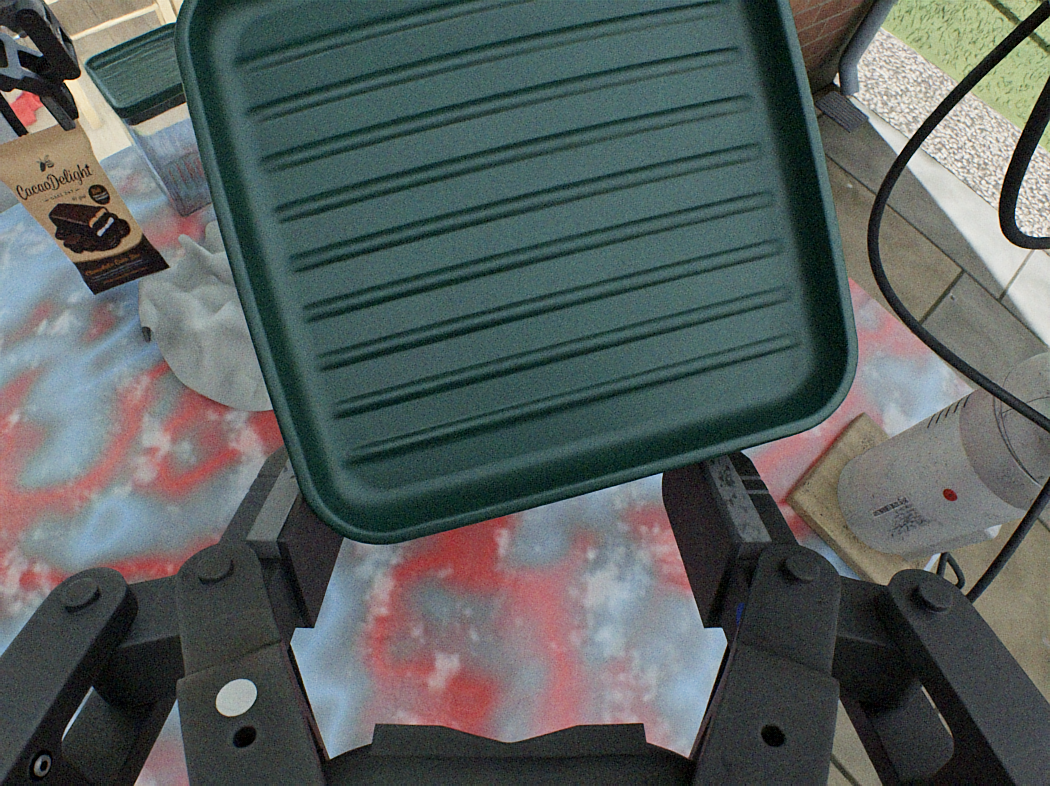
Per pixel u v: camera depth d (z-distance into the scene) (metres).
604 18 0.089
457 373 0.096
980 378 0.279
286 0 0.085
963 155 1.995
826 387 0.097
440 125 0.090
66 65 0.276
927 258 1.698
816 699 0.057
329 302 0.093
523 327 0.096
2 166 0.352
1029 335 1.612
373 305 0.094
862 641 0.074
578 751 0.059
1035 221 1.881
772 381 0.101
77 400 0.446
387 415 0.096
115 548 0.400
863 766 1.034
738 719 0.055
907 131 2.007
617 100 0.091
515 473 0.099
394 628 0.401
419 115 0.089
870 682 0.077
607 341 0.097
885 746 0.074
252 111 0.087
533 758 0.057
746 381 0.100
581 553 0.441
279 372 0.088
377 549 0.425
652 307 0.097
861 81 2.123
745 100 0.092
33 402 0.440
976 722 0.057
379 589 0.412
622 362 0.098
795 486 0.486
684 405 0.100
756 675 0.059
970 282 1.678
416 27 0.087
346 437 0.097
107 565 0.393
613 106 0.092
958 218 1.813
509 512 0.093
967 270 1.701
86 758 0.069
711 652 0.417
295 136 0.089
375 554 0.423
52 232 0.410
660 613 0.426
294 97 0.087
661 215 0.095
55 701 0.058
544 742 0.060
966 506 0.349
